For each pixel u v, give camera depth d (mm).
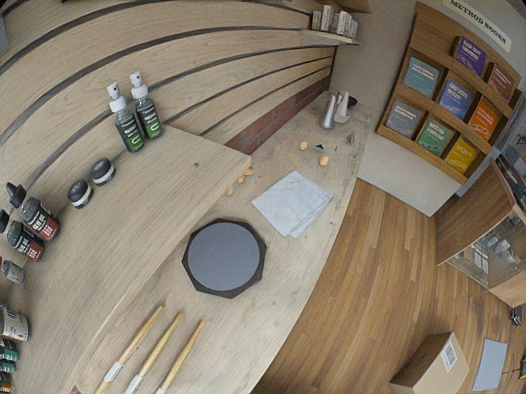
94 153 197
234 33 298
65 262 128
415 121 1032
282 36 437
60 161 148
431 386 431
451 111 764
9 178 74
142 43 176
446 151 975
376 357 815
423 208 1494
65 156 153
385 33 728
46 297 97
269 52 447
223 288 389
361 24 771
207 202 192
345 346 890
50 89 90
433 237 1356
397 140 1174
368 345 876
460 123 738
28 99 66
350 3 494
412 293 1062
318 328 973
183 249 456
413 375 569
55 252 132
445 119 810
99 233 156
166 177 207
